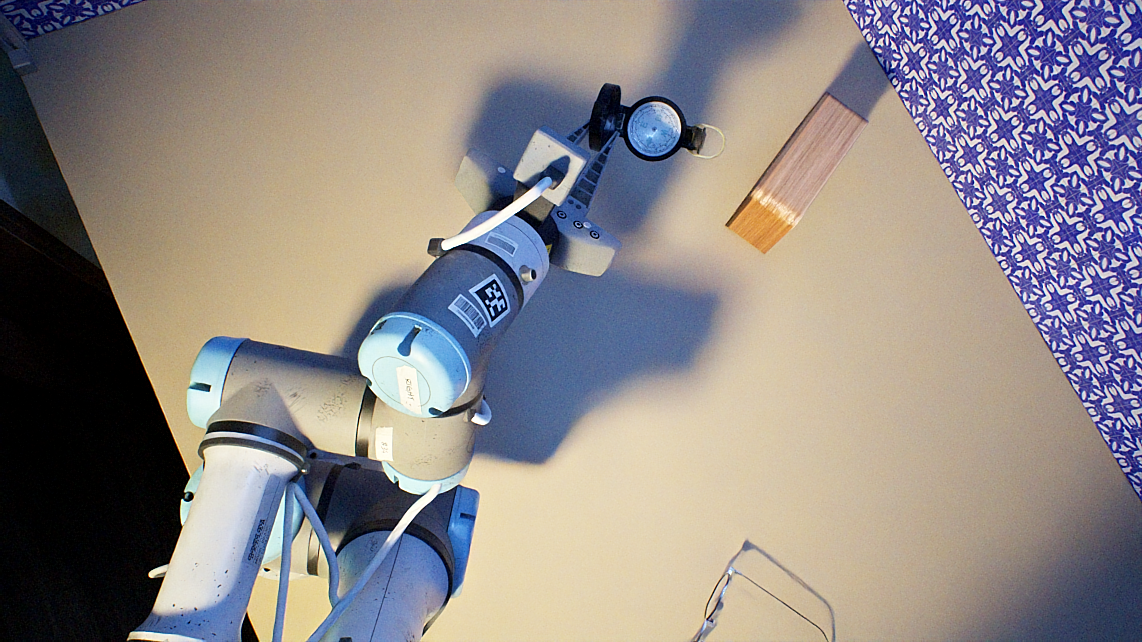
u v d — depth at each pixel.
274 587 0.819
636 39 0.997
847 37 1.032
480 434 0.875
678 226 0.952
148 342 0.855
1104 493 0.943
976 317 0.971
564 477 0.876
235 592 0.490
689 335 0.925
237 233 0.890
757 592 0.874
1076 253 0.880
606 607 0.852
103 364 1.464
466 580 0.842
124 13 0.928
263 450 0.517
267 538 0.519
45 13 0.888
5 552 1.581
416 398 0.484
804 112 1.003
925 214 0.992
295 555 0.653
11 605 1.563
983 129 0.923
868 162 0.998
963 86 0.923
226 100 0.921
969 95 0.921
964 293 0.976
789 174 0.864
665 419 0.902
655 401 0.905
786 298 0.949
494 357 0.894
